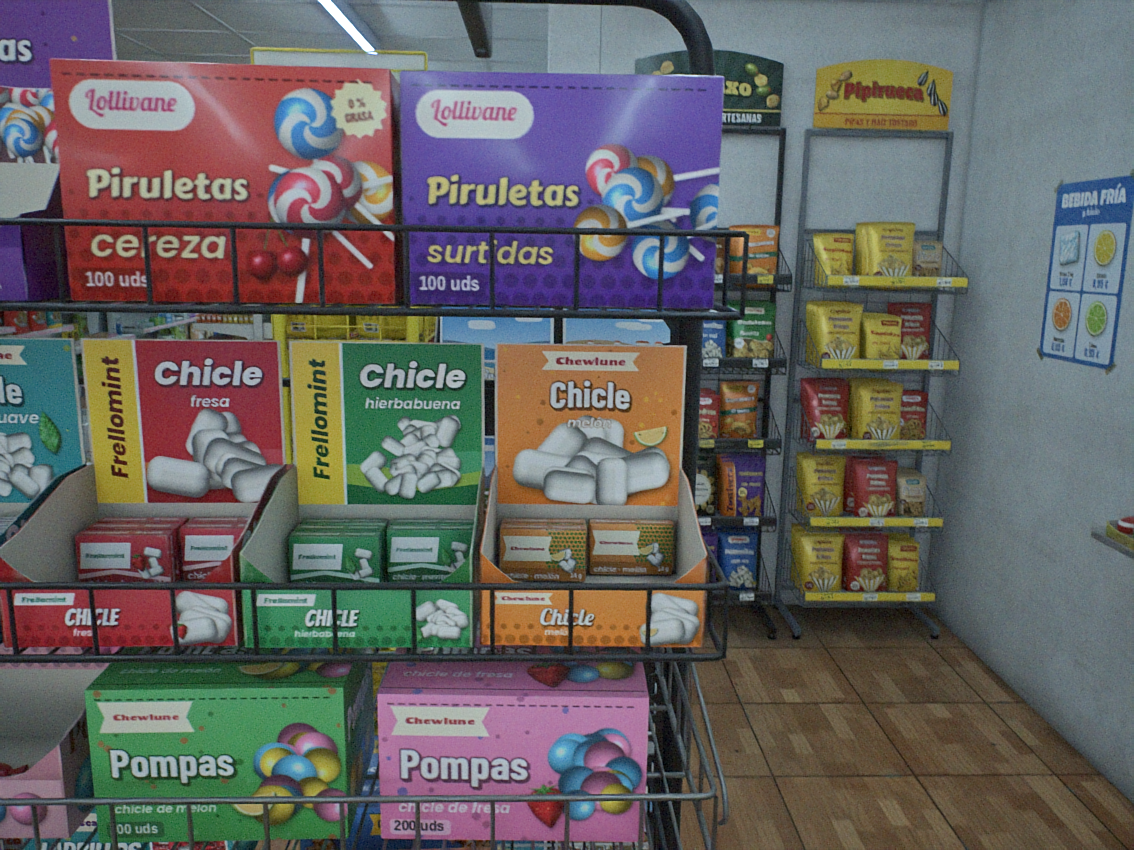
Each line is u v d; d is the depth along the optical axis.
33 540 0.662
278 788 0.671
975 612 3.670
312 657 0.624
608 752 0.669
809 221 3.793
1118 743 2.767
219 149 0.577
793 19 3.631
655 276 0.606
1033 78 3.275
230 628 0.634
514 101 0.583
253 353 0.743
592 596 0.638
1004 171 3.472
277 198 0.585
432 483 0.768
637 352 0.753
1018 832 2.557
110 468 0.756
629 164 0.591
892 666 3.551
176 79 0.567
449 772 0.672
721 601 4.120
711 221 0.599
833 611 4.070
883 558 3.829
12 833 0.676
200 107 0.571
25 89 0.697
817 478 3.813
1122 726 2.748
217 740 0.661
